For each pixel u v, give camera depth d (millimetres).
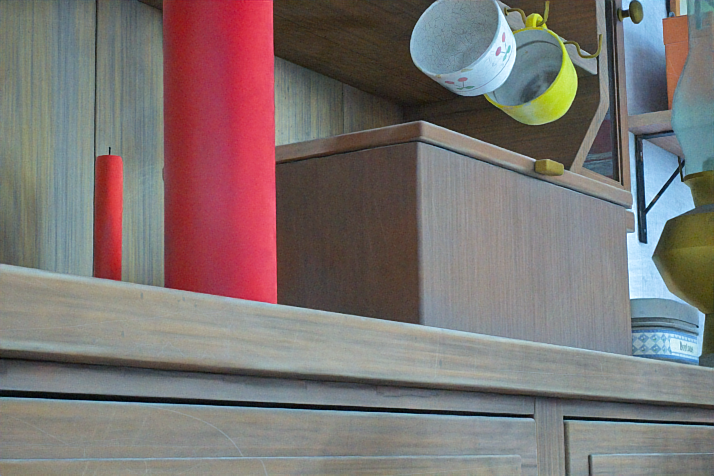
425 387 788
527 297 925
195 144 681
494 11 1211
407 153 838
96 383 565
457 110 1638
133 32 1271
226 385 636
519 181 933
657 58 2519
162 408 593
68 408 546
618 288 1042
